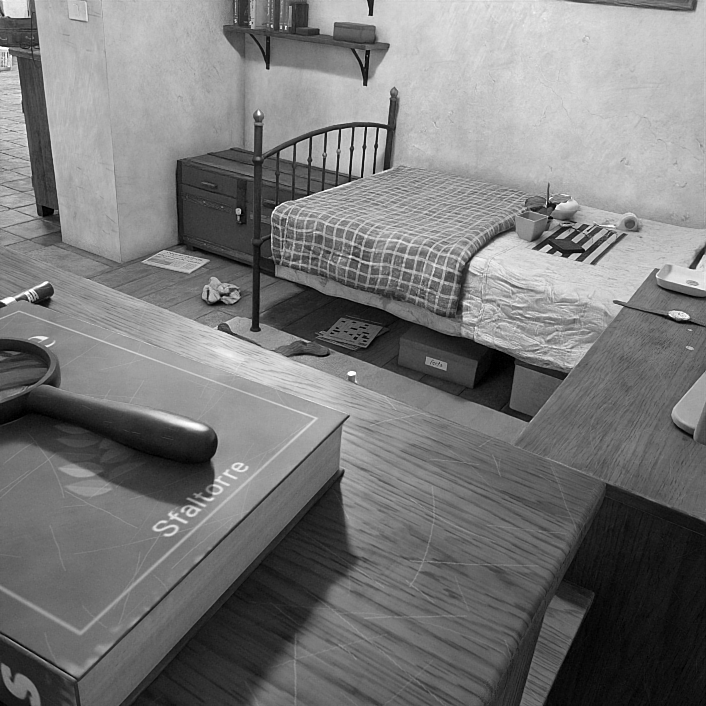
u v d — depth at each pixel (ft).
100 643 0.856
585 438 3.117
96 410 1.197
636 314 4.362
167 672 0.977
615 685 3.235
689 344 4.041
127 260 12.099
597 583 3.094
